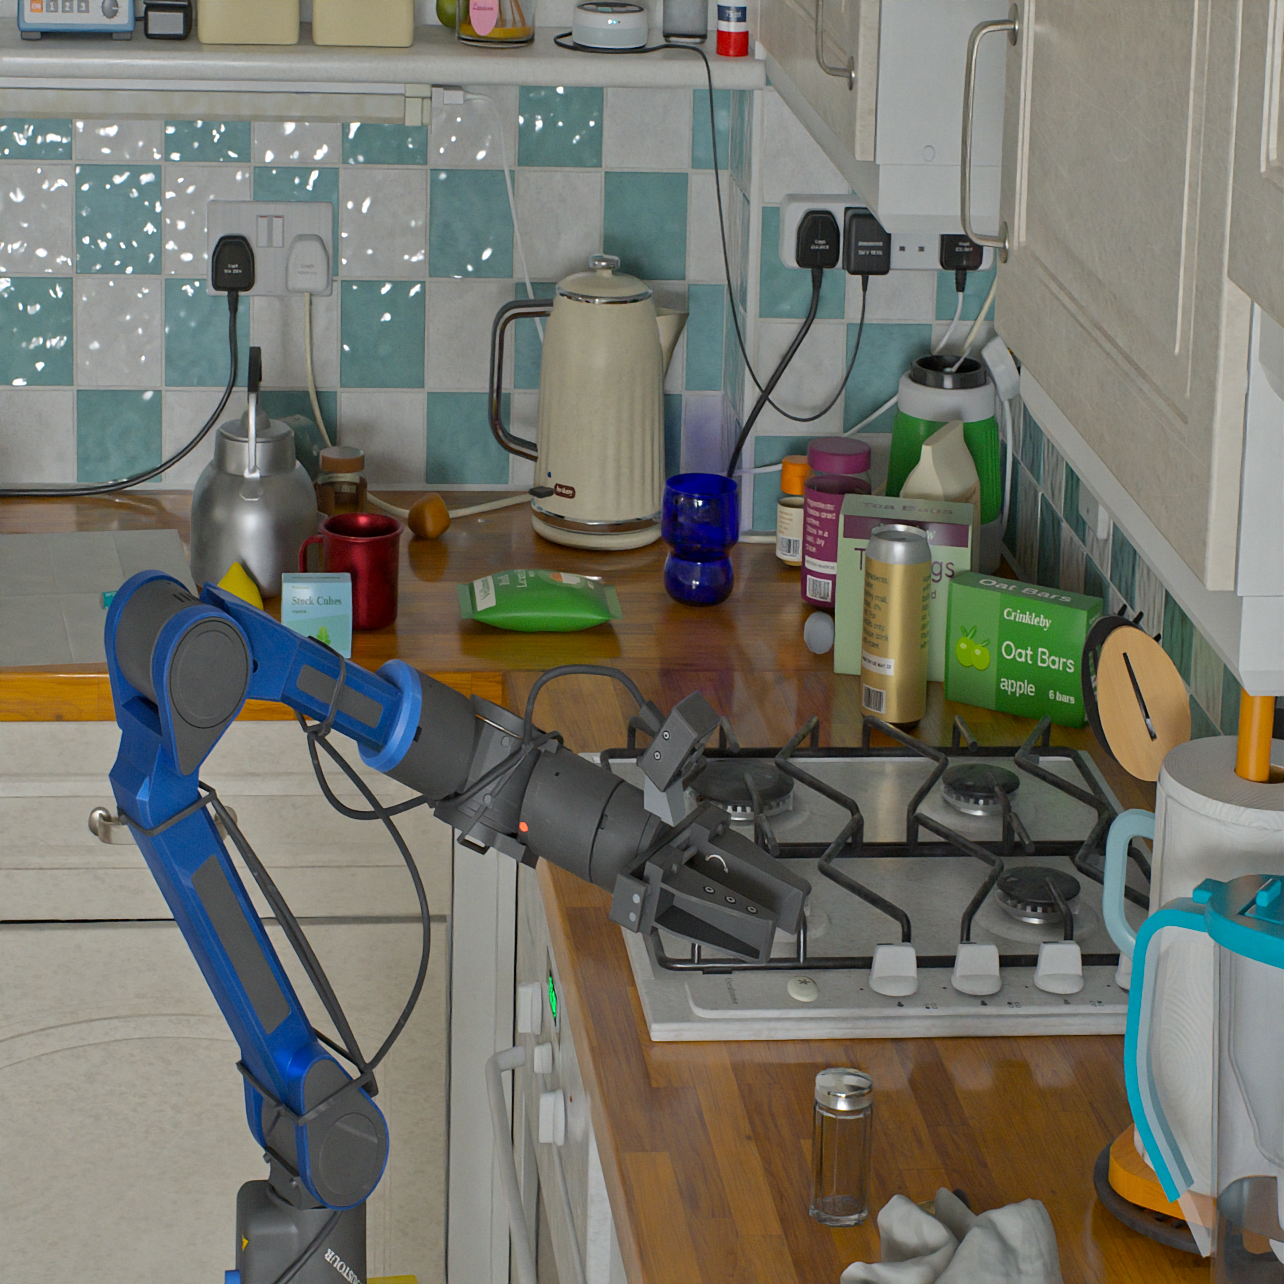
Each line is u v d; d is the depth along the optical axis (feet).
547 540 13.332
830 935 9.959
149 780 7.373
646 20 13.219
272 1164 7.850
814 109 12.085
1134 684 9.016
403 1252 12.427
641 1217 8.469
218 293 13.595
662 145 13.710
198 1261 12.345
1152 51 7.505
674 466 13.978
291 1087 7.665
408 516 13.299
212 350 13.669
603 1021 9.468
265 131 13.521
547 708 11.661
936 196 10.968
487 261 13.723
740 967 9.649
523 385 13.840
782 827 10.639
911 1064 9.299
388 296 13.706
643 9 13.235
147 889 12.049
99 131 13.446
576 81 12.982
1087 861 10.503
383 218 13.641
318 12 12.972
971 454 12.880
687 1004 9.462
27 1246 12.261
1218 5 7.017
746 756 11.138
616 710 11.670
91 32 13.093
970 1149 8.863
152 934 12.084
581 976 9.727
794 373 13.380
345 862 12.126
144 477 13.635
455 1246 12.453
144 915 12.068
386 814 7.394
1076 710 11.663
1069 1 8.221
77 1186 12.237
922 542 11.480
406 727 7.665
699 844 7.826
